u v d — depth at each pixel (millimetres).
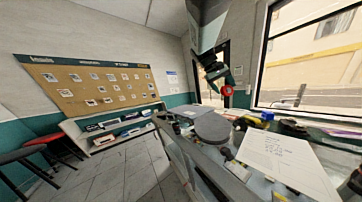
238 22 1122
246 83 1311
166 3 1200
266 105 2703
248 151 231
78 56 1162
